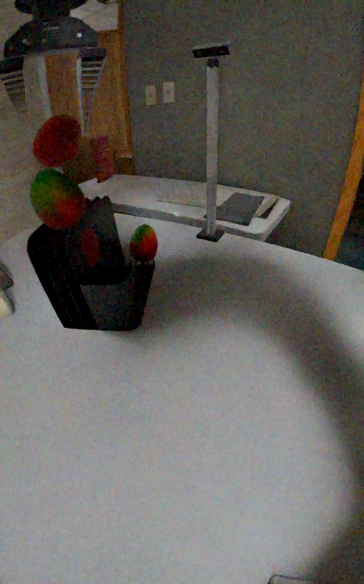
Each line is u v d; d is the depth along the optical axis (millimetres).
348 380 305
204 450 248
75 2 135
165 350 362
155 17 701
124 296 344
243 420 275
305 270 520
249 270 519
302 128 831
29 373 321
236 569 142
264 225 734
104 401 295
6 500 175
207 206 582
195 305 437
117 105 1752
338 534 153
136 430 267
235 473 226
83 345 368
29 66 476
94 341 375
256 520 183
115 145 1998
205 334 385
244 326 396
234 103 895
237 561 149
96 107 1696
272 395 299
